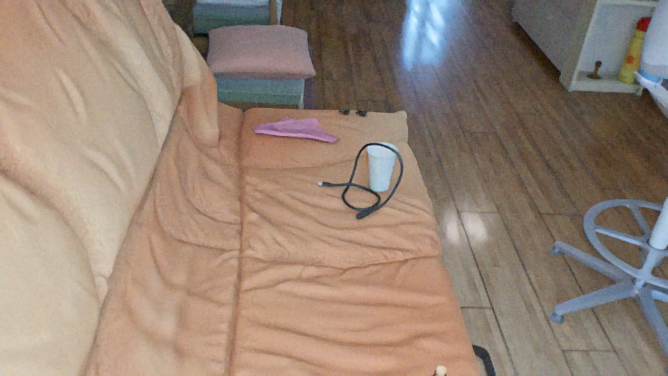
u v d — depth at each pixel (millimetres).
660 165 2589
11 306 750
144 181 1218
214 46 2252
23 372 731
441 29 3831
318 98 2903
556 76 3322
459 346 1162
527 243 2084
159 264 1228
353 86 3042
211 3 2600
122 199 1104
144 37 1495
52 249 864
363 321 1210
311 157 1720
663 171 2549
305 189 1574
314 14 3906
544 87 3189
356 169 1670
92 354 960
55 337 811
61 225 909
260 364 1116
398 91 3029
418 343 1163
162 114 1436
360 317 1217
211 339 1150
